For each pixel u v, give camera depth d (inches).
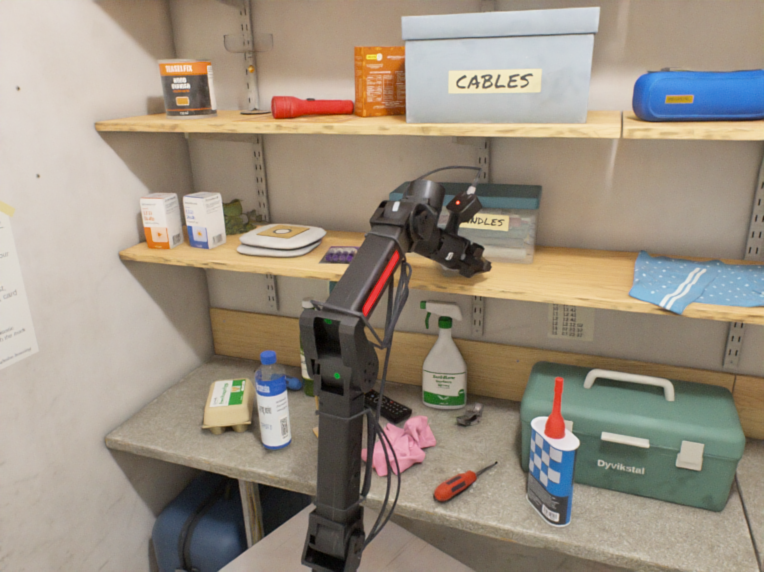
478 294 43.58
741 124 35.94
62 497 51.03
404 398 59.41
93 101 50.05
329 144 56.54
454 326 58.54
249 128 45.36
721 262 45.99
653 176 47.97
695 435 41.91
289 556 39.40
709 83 36.39
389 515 35.95
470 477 46.75
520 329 56.29
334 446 33.33
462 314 57.81
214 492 61.29
